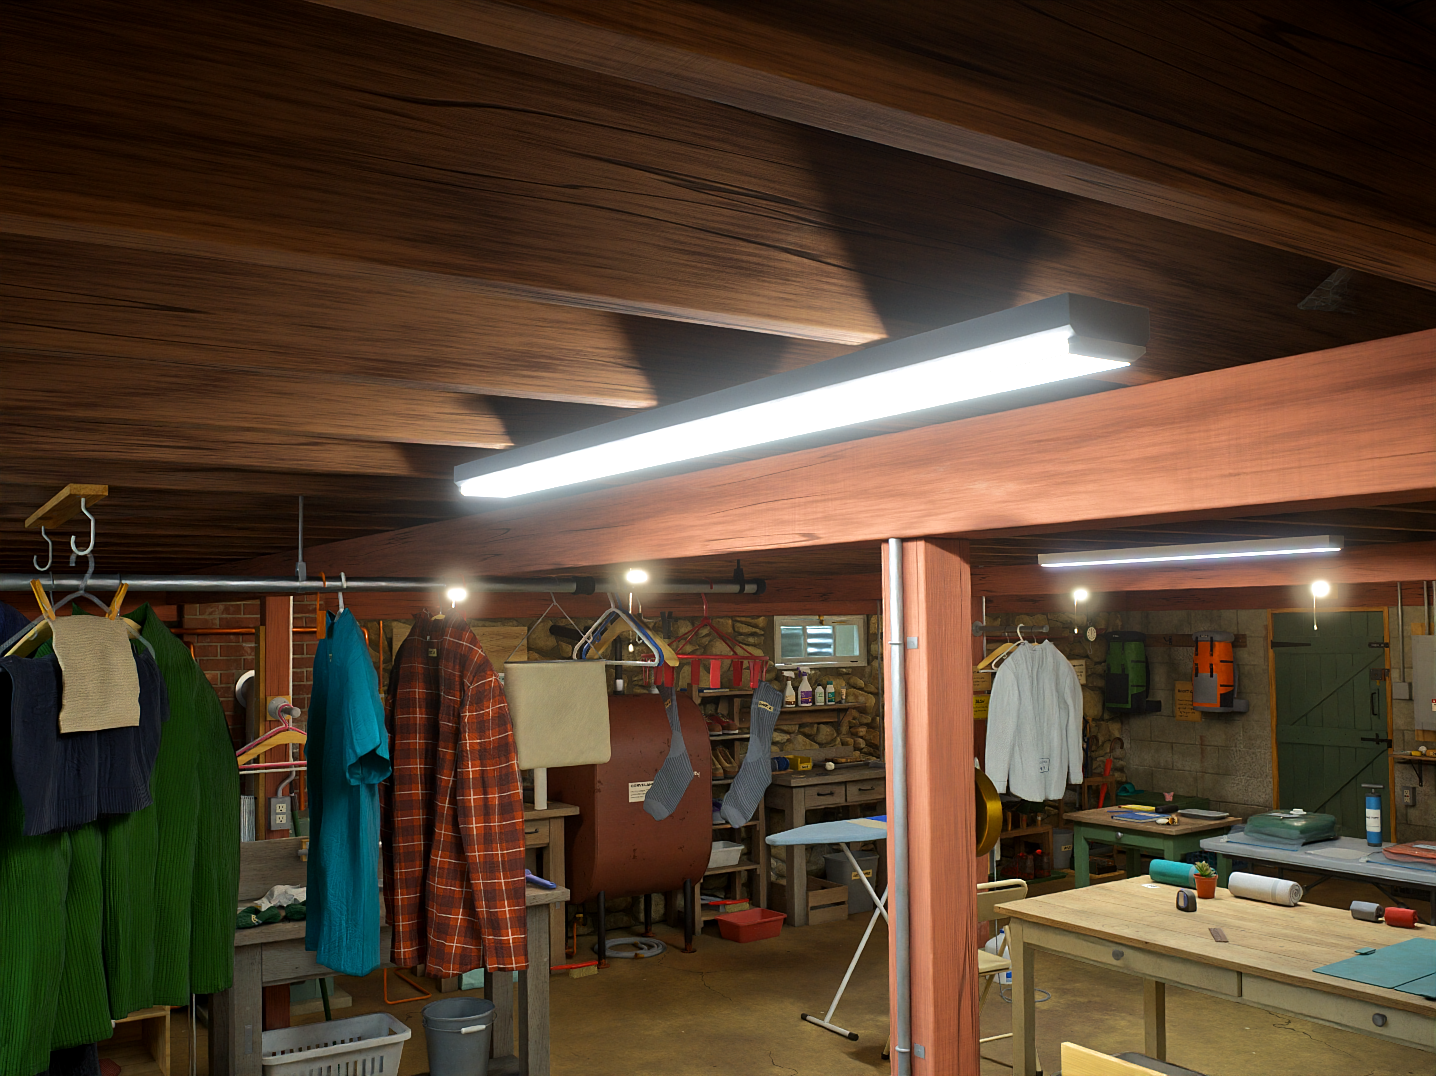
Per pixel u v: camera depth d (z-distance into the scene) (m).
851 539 1.819
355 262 0.895
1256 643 9.146
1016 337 1.048
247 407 1.630
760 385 1.353
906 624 1.754
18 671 2.114
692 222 1.050
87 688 2.241
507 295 0.993
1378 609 8.385
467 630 2.786
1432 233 0.923
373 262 0.899
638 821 6.762
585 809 6.716
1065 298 1.005
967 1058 1.722
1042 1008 5.880
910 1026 1.721
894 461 1.745
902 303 1.173
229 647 6.306
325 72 0.886
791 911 7.583
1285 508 1.336
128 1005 2.458
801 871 7.598
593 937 7.358
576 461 1.733
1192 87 0.771
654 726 6.911
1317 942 3.809
